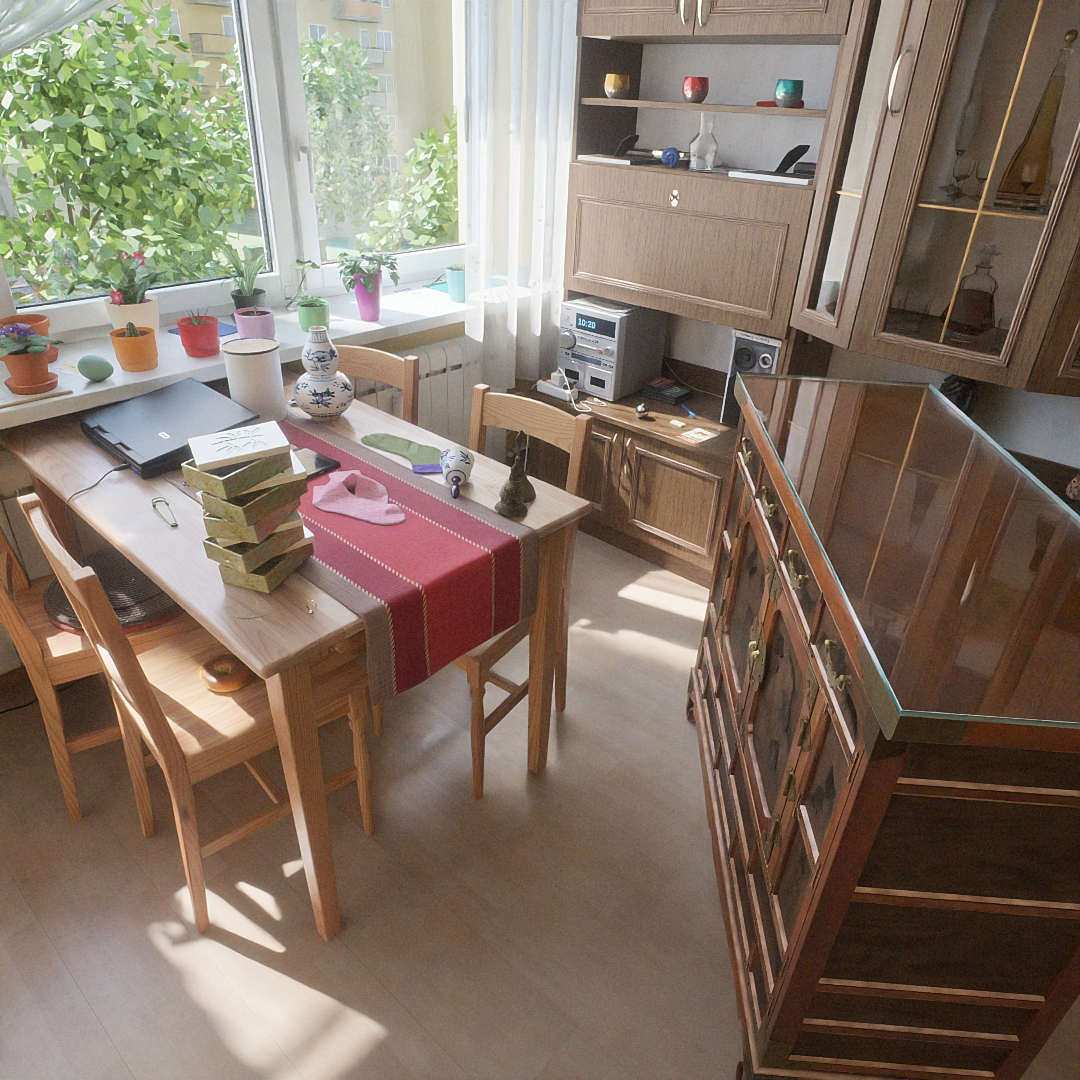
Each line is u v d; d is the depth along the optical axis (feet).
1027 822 3.003
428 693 7.040
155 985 4.675
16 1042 4.362
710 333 9.302
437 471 5.399
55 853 5.437
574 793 6.103
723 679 5.651
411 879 5.381
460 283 8.507
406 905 5.208
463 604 4.442
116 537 4.490
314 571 4.250
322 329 5.929
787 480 4.060
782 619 4.253
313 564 4.312
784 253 7.207
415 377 6.649
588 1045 4.483
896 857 3.151
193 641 5.208
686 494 8.366
